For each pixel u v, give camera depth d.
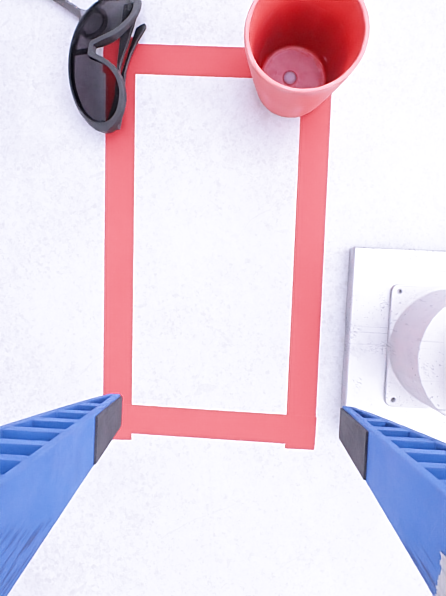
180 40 0.465
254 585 0.482
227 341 0.474
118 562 0.485
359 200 0.465
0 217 0.476
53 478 0.116
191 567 0.483
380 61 0.459
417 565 0.108
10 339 0.480
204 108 0.466
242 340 0.473
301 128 0.464
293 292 0.470
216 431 0.477
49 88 0.470
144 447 0.480
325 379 0.472
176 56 0.465
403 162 0.462
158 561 0.484
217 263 0.471
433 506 0.101
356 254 0.449
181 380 0.476
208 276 0.472
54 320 0.478
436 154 0.461
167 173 0.470
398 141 0.462
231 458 0.478
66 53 0.468
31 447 0.117
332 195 0.465
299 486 0.477
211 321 0.473
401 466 0.120
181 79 0.466
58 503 0.121
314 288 0.469
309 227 0.467
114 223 0.473
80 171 0.472
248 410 0.475
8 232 0.476
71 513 0.485
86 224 0.474
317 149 0.464
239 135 0.466
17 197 0.475
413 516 0.111
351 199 0.465
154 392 0.478
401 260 0.448
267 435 0.475
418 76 0.459
